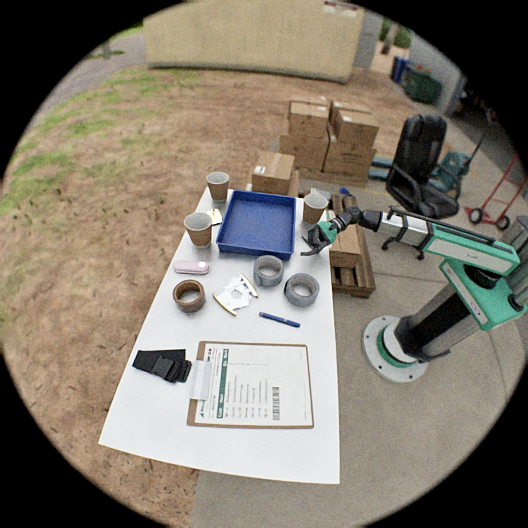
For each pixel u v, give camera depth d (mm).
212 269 879
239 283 832
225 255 926
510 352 1641
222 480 1111
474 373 1536
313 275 897
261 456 539
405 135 1758
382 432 1298
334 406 623
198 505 1023
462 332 1189
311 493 1095
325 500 1074
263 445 555
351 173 2831
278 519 1008
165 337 707
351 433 1291
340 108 2709
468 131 5283
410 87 6371
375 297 1900
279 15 5303
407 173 1996
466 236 829
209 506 1026
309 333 751
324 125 2468
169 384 626
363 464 1190
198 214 909
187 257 906
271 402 616
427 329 1418
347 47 5729
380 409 1380
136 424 556
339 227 881
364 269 1877
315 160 2762
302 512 1034
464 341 1696
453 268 966
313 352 714
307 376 665
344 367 1535
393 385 1475
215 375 648
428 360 1445
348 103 2841
